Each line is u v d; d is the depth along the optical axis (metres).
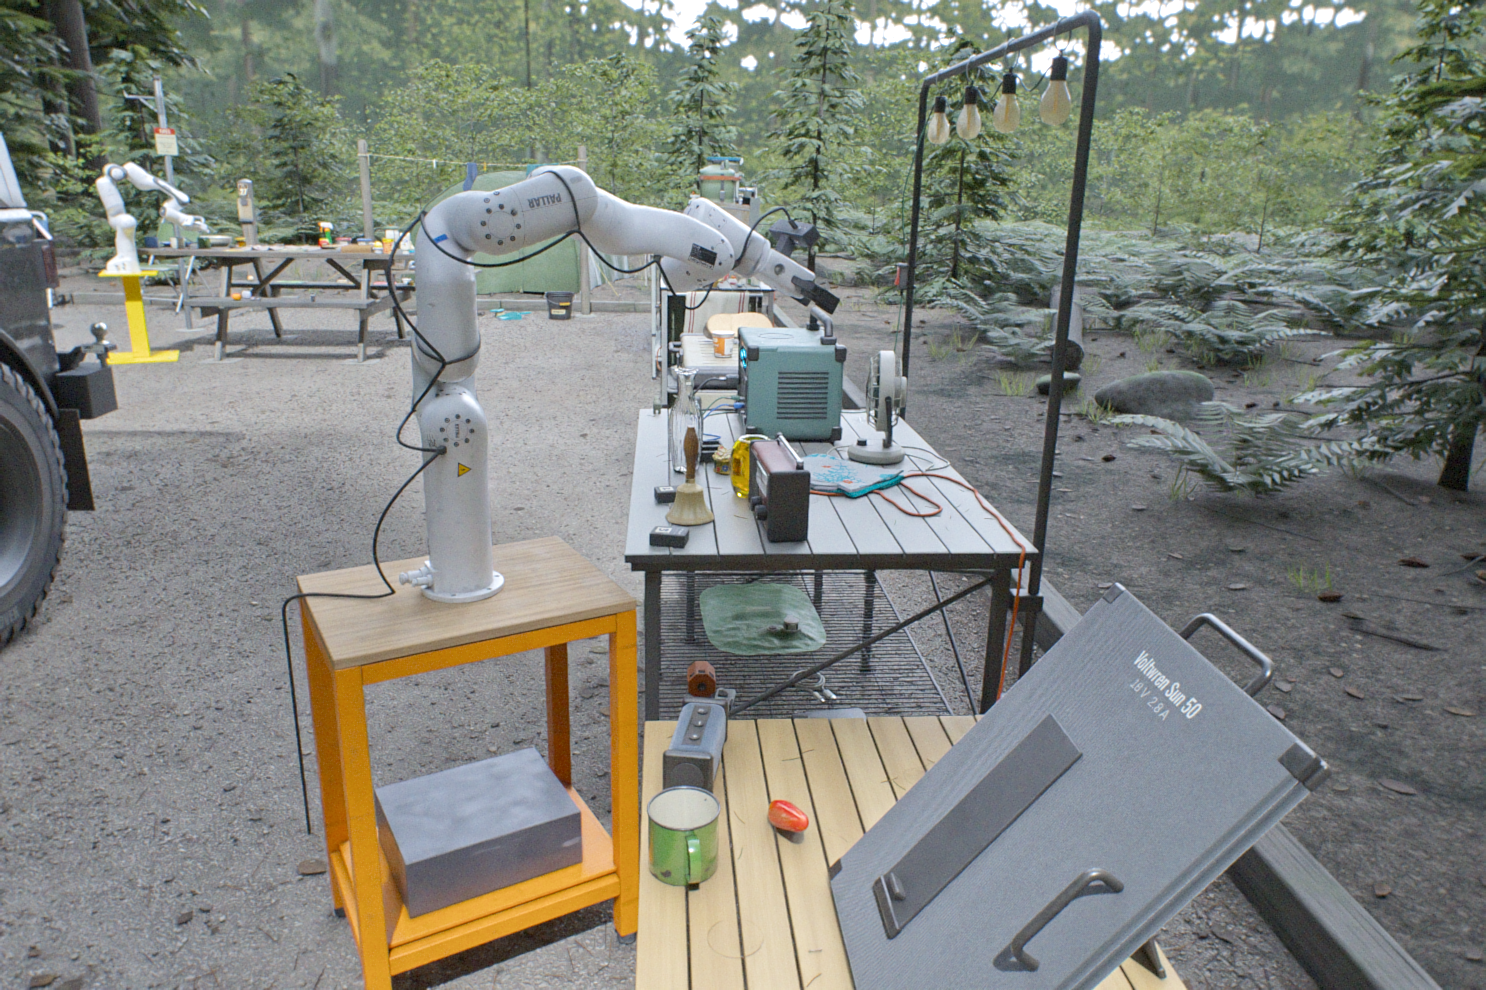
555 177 1.402
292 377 6.650
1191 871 0.804
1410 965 1.592
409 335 8.571
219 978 1.644
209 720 2.425
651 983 1.047
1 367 2.731
